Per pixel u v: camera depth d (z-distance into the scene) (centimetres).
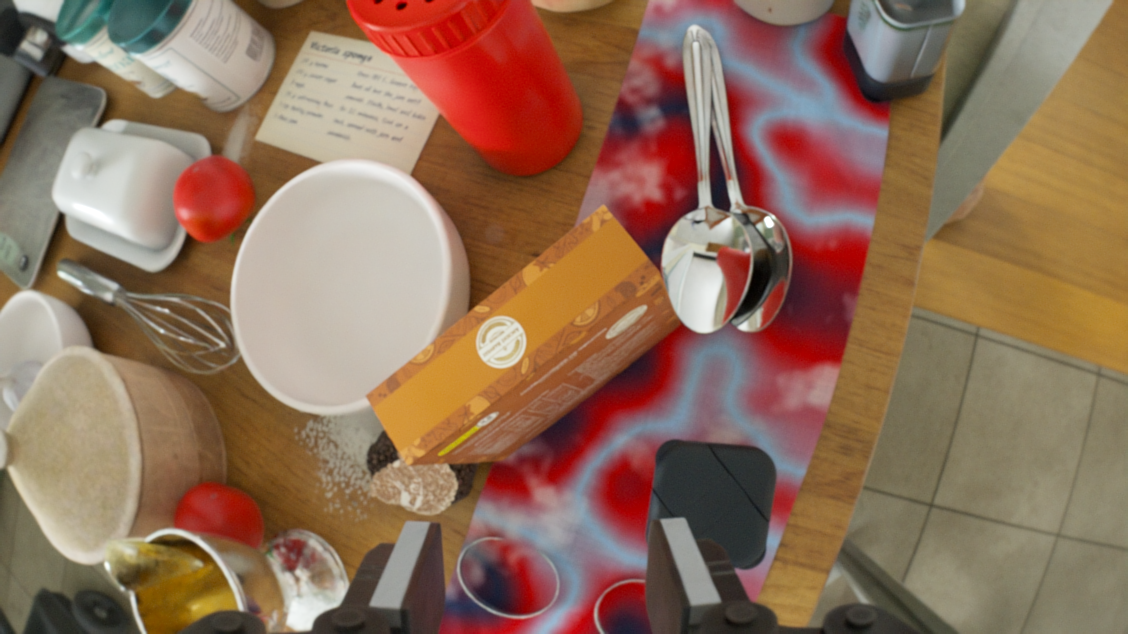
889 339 34.8
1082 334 99.9
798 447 34.9
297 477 43.7
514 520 38.6
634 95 43.1
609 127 43.1
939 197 68.6
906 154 36.9
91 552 36.1
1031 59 39.0
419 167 46.6
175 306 50.6
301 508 43.0
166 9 41.7
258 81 52.9
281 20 54.9
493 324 28.4
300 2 54.8
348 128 49.2
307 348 44.6
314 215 45.7
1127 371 93.7
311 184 43.3
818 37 40.3
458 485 36.7
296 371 43.4
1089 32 32.3
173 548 34.5
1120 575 82.5
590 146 43.3
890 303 35.2
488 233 43.9
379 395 29.1
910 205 36.1
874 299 35.6
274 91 52.8
